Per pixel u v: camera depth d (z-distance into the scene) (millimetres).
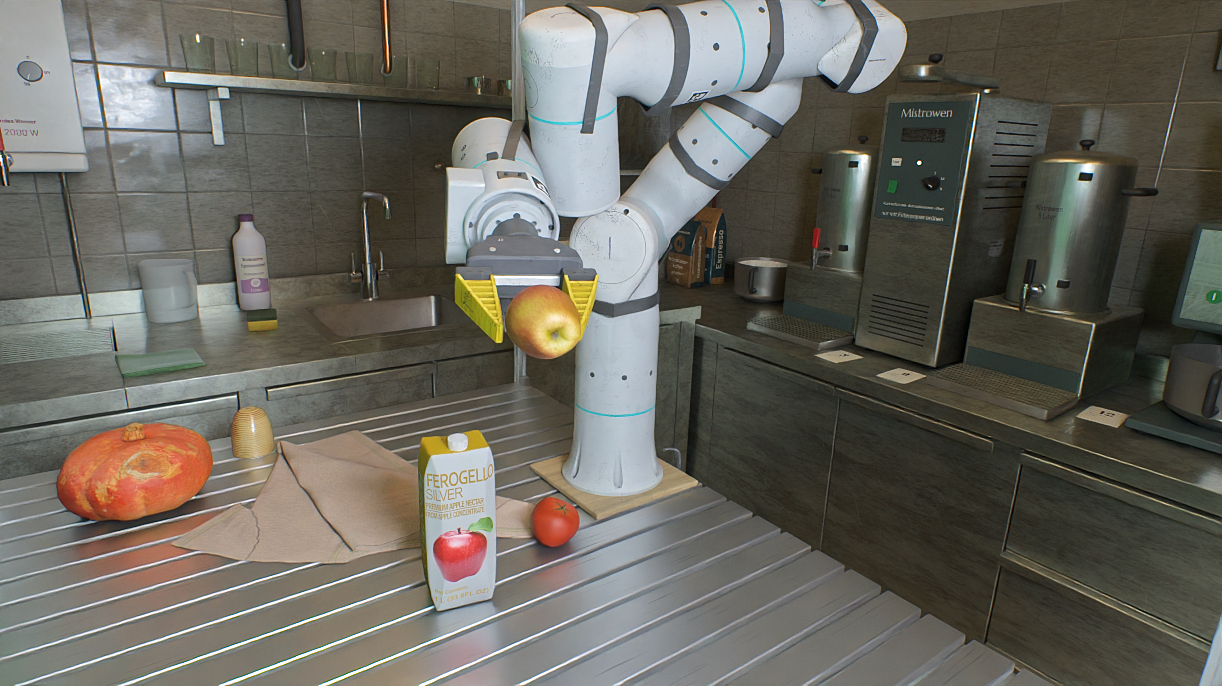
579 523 925
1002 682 728
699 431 2233
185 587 813
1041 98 1887
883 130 1765
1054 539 1406
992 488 1493
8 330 1611
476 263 635
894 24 840
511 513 981
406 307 2073
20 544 883
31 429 1212
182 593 802
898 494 1680
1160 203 1709
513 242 661
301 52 1859
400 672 696
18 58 1422
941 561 1613
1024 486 1439
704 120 970
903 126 1716
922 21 2118
